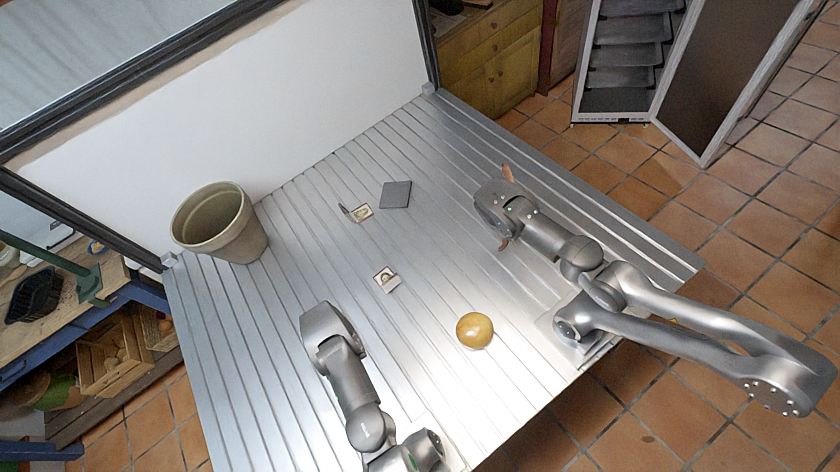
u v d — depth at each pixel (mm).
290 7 1024
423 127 1383
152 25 1458
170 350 1993
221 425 954
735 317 462
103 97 884
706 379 1498
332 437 877
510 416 826
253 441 914
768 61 1403
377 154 1362
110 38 1409
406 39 1296
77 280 1452
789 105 2089
